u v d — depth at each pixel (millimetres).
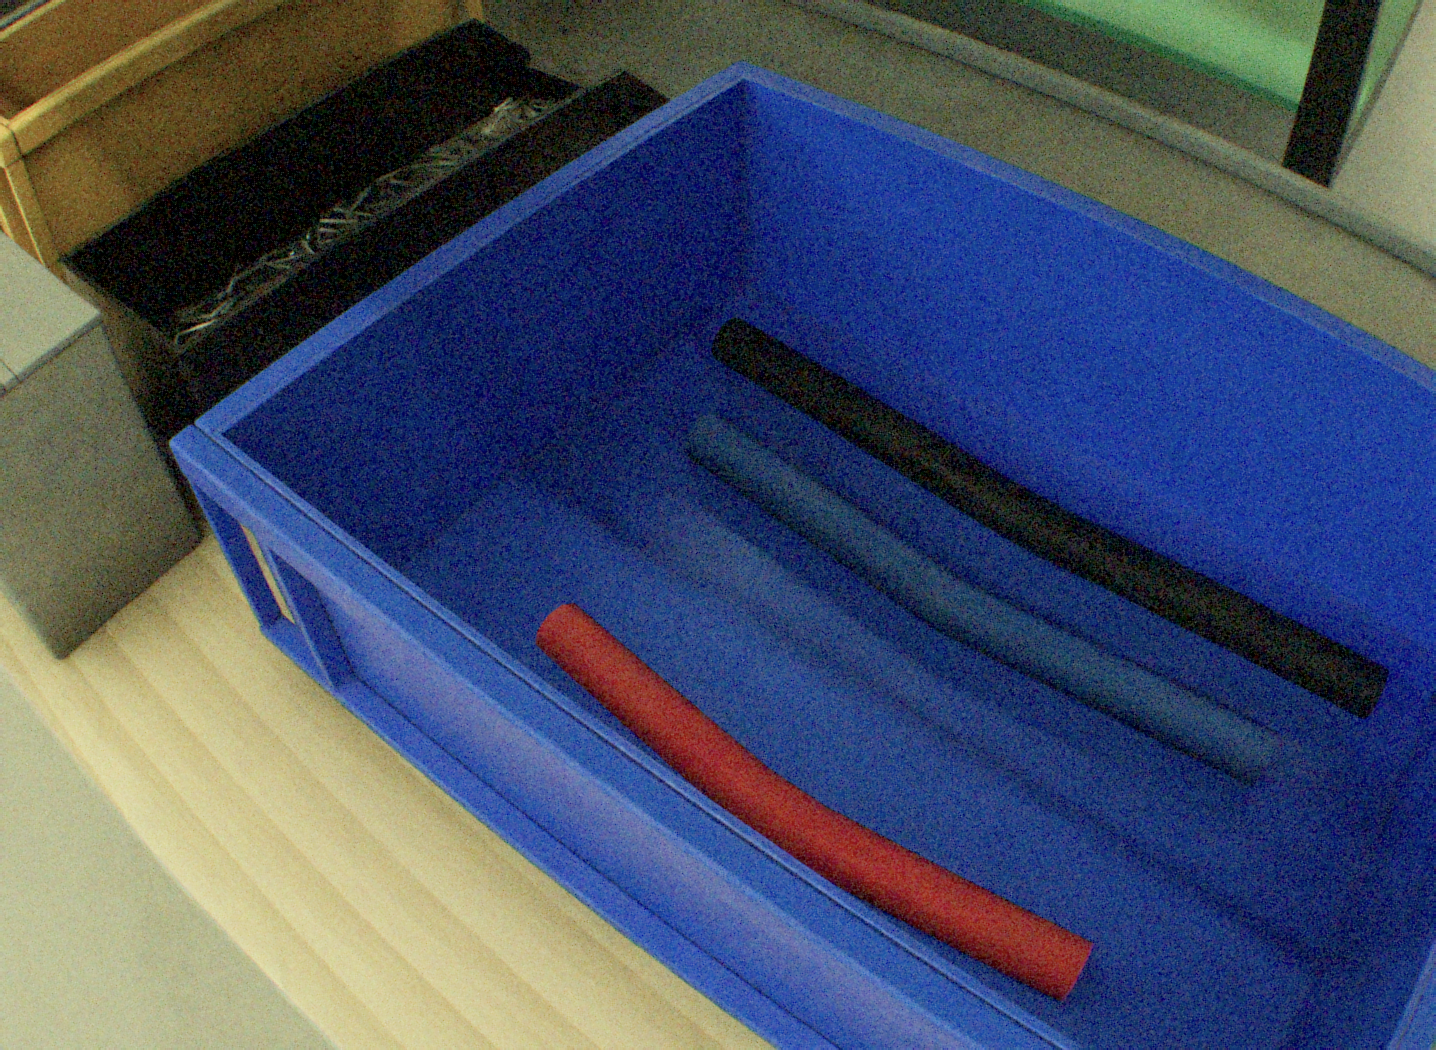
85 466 411
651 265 507
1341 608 449
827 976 298
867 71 724
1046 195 433
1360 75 666
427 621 310
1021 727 419
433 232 512
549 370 485
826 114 475
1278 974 352
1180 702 399
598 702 429
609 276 486
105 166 513
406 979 364
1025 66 704
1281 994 348
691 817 273
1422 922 263
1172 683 406
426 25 635
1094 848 387
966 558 469
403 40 627
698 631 448
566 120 541
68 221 510
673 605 456
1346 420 401
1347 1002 288
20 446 381
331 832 398
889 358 545
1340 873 374
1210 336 421
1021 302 473
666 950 354
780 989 332
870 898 365
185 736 422
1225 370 426
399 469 438
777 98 486
